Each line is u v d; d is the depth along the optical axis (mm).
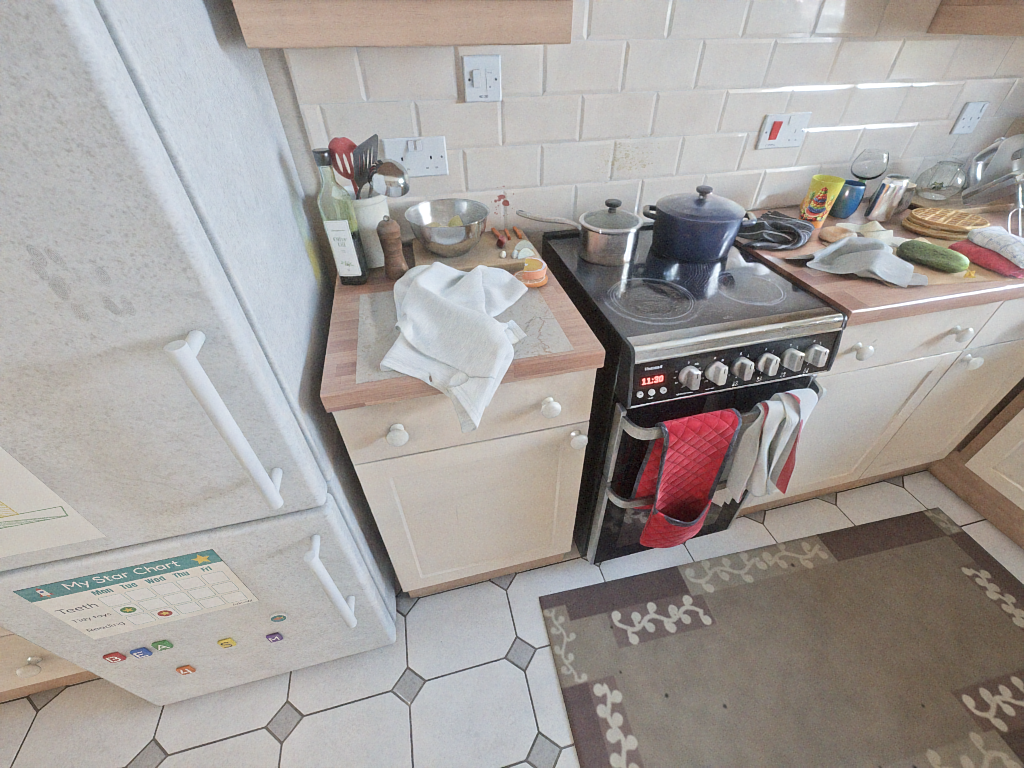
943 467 1670
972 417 1425
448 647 1247
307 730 1103
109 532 689
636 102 1089
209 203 516
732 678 1183
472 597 1355
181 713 1130
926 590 1364
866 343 1019
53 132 381
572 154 1130
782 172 1316
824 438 1271
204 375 506
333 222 895
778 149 1265
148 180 419
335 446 910
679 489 1050
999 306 1062
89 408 550
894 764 1047
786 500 1588
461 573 1228
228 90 641
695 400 951
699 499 1090
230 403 596
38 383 514
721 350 874
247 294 584
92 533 681
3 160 384
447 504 1016
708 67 1080
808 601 1339
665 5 976
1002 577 1396
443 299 828
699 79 1092
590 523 1270
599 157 1152
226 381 574
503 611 1323
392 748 1075
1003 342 1177
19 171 391
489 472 980
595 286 1010
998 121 1394
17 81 356
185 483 665
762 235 1165
